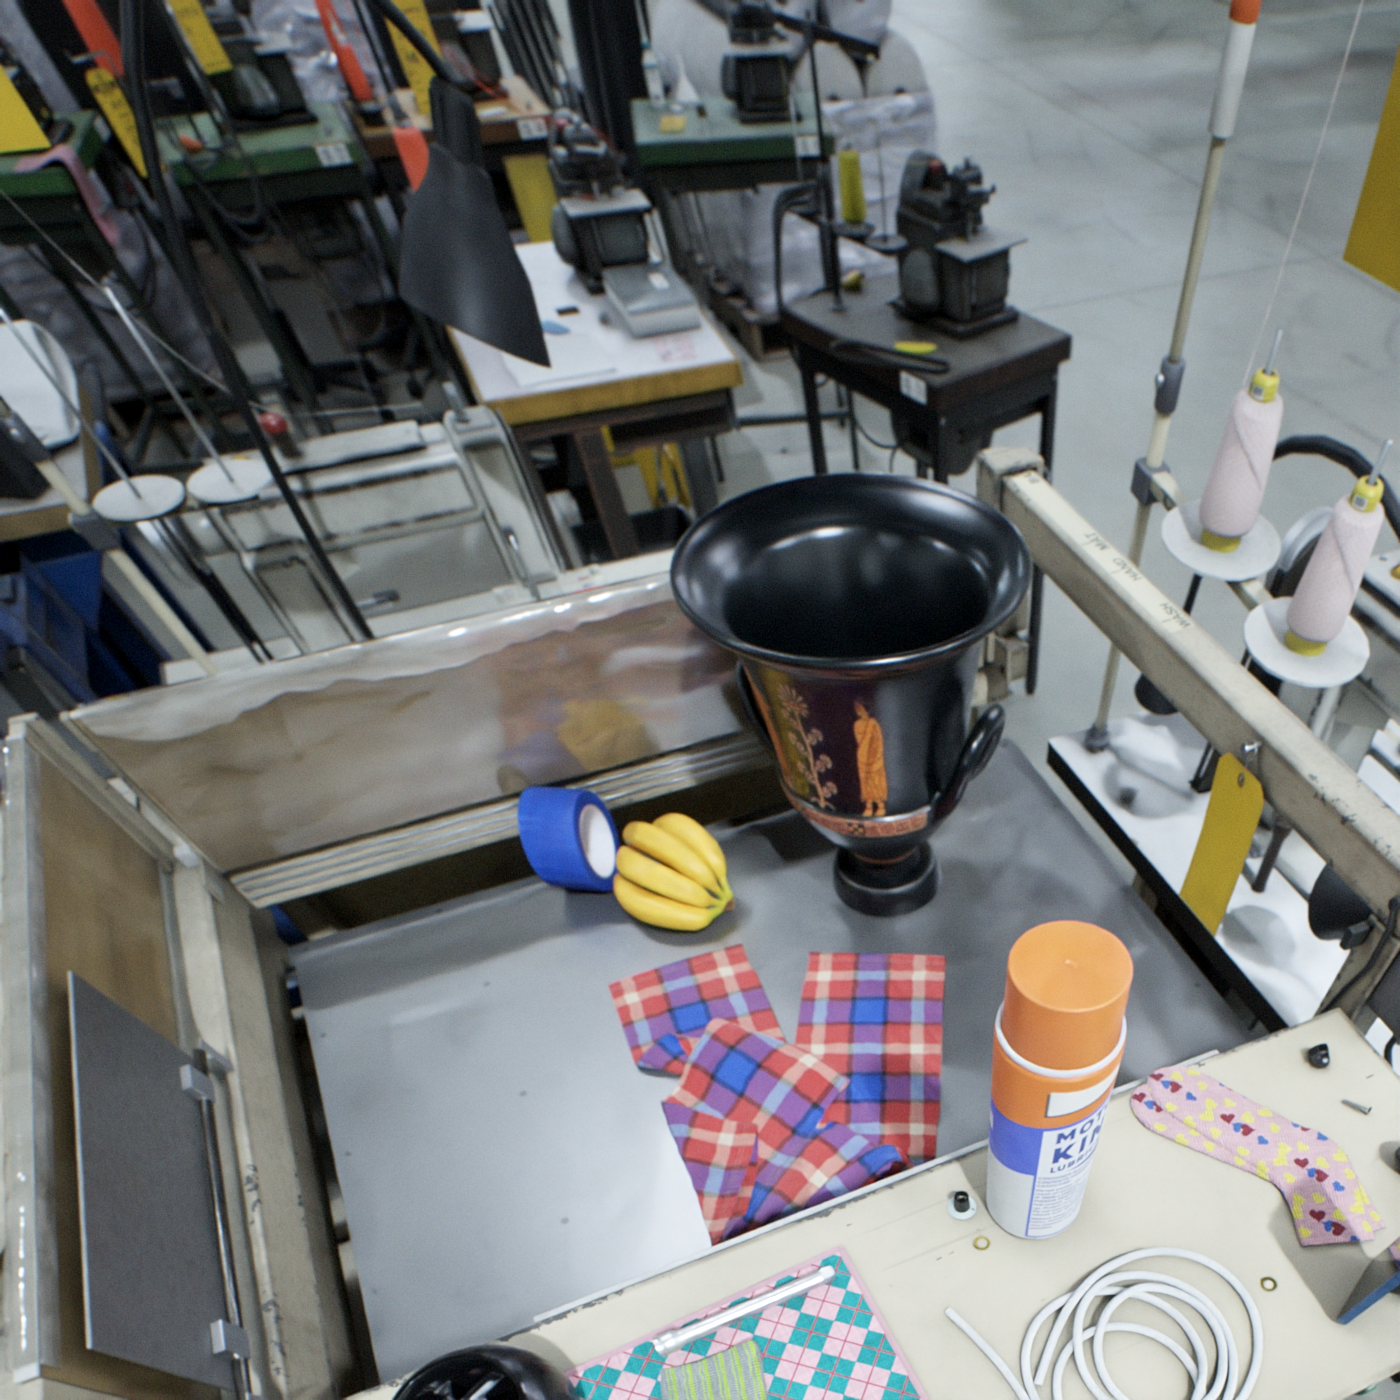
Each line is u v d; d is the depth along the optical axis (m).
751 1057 0.857
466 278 0.829
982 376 1.747
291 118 2.362
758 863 1.027
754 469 3.095
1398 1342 0.585
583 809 0.922
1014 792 1.086
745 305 3.423
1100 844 2.236
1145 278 3.893
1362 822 0.630
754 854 1.034
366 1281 0.783
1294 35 5.738
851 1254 0.613
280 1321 0.654
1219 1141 0.650
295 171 2.343
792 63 2.977
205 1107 0.693
